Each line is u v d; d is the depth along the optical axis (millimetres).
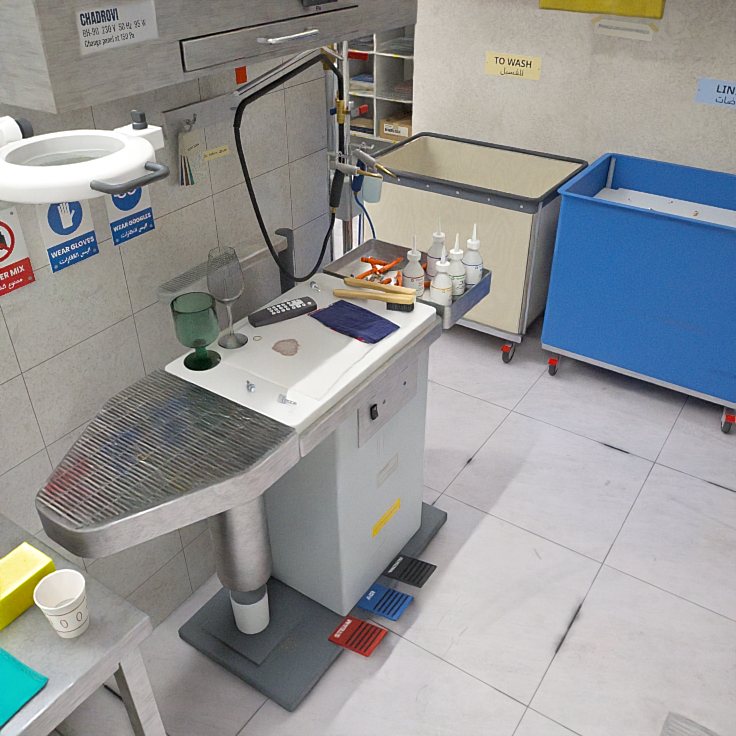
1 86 952
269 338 1699
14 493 1569
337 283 1937
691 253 2634
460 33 3399
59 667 1033
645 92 3061
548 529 2471
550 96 3299
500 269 3146
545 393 3139
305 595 2159
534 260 3057
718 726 1872
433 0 3396
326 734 1868
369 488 1950
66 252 1490
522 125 3440
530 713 1913
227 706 1934
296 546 2048
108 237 1572
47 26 863
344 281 1927
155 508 1245
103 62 942
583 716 1903
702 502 2573
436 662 2045
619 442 2858
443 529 2475
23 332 1467
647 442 2857
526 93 3356
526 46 3254
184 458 1349
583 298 2969
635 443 2852
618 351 2990
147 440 1397
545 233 3124
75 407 1640
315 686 1984
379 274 2047
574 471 2717
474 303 1970
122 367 1723
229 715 1912
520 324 3237
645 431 2915
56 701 992
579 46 3125
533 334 3555
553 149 3409
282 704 1885
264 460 1348
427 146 3713
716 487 2637
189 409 1481
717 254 2582
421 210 3236
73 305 1550
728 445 2837
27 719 965
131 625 1094
